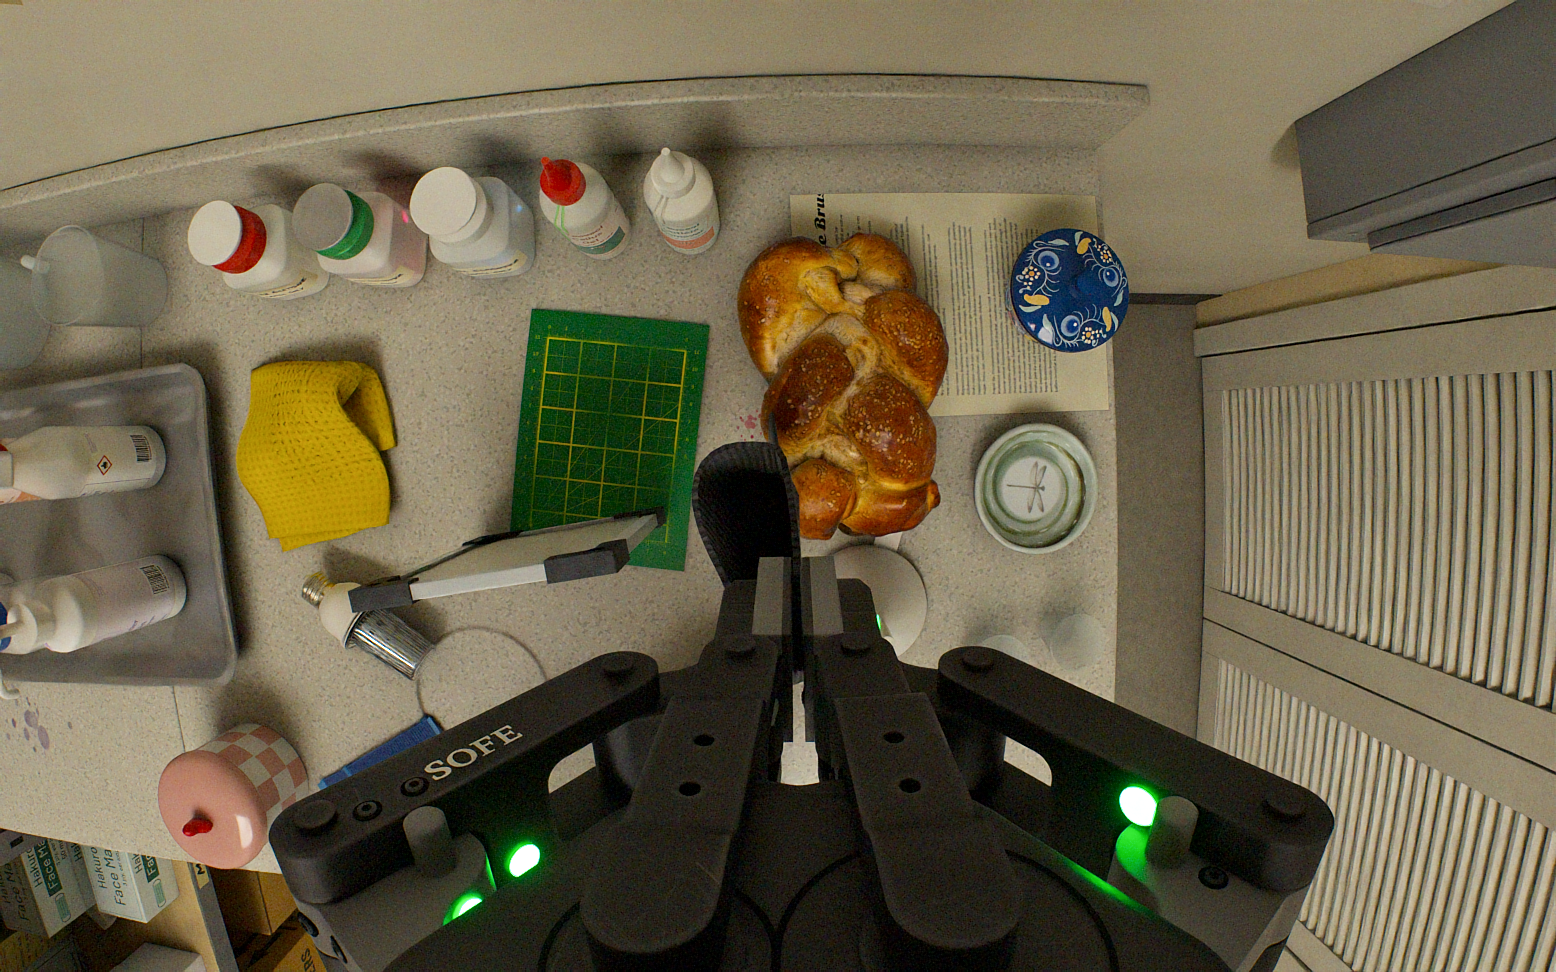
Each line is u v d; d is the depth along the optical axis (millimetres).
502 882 90
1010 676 107
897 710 92
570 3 349
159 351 525
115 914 830
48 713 532
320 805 76
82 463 432
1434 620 863
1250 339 1274
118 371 524
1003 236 548
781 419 487
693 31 391
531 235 524
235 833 461
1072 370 555
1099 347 555
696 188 437
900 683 107
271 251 459
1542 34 279
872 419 479
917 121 496
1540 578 694
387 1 321
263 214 458
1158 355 1472
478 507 542
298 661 541
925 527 556
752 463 190
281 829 73
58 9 255
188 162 435
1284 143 552
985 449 555
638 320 539
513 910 67
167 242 522
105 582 446
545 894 69
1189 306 1471
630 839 67
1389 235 452
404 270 500
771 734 116
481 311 536
